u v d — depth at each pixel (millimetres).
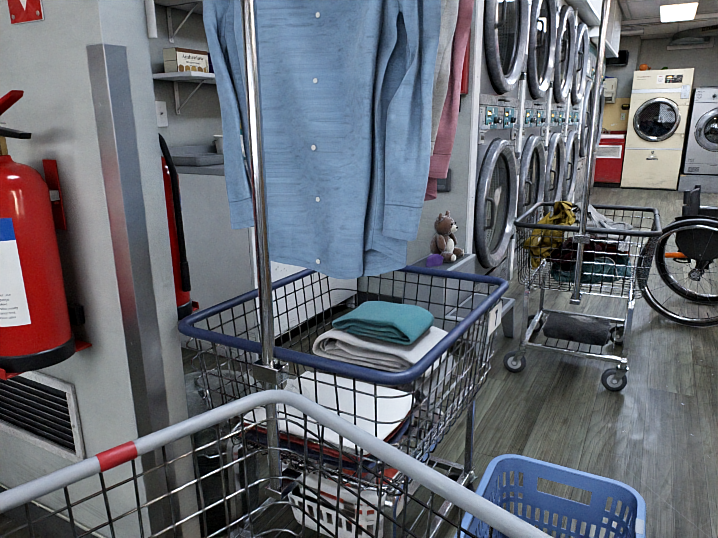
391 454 674
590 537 1332
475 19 2595
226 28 1063
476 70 2666
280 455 1039
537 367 2474
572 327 2402
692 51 8968
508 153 3304
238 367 2498
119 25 951
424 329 1368
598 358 2256
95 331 1139
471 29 2618
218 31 1069
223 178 2334
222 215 2387
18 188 959
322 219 1044
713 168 8250
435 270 1507
